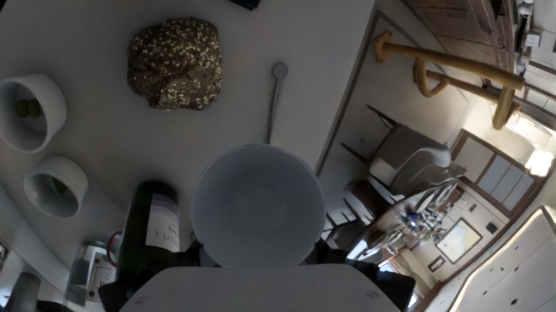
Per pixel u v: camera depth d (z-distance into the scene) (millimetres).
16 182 128
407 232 2353
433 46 1528
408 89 1731
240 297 52
